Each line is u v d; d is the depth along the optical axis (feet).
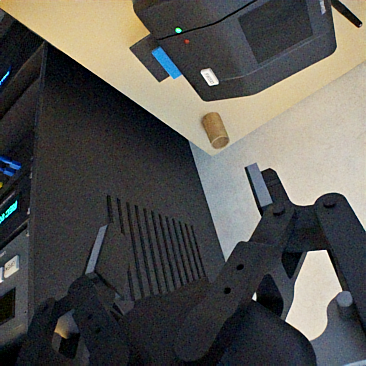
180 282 1.695
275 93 2.202
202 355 0.242
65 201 1.287
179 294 0.344
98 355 0.284
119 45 1.566
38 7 1.285
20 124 2.169
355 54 2.054
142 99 1.928
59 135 1.450
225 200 2.468
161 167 2.185
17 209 1.398
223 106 2.181
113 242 0.525
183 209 2.150
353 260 0.278
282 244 0.342
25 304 1.120
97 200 1.464
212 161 2.668
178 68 1.412
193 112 2.153
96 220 1.392
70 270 1.137
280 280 0.343
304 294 1.906
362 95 2.085
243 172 2.455
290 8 1.129
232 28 1.150
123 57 1.635
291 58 1.353
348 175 1.981
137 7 1.124
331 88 2.240
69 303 0.432
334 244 0.302
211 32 1.159
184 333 0.266
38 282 0.999
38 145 1.302
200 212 2.350
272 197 0.426
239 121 2.365
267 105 2.291
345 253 0.288
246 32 1.178
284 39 1.250
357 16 1.781
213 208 2.509
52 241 1.132
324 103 2.237
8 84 2.269
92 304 0.359
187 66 1.374
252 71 1.369
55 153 1.370
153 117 2.495
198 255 2.006
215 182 2.579
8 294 1.212
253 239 0.357
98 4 1.353
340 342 0.249
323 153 2.126
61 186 1.308
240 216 2.347
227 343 0.266
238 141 2.578
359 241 0.291
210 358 0.248
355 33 1.893
